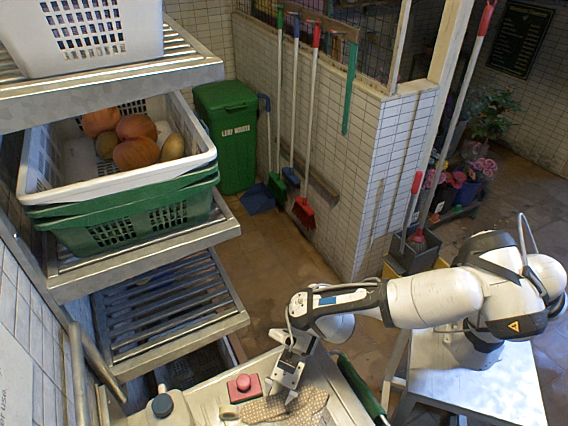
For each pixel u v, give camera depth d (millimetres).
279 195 2767
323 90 1961
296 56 2030
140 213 754
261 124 2912
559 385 1913
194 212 821
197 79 609
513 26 3350
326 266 2552
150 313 2175
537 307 672
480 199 3086
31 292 670
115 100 569
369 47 3565
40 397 561
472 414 1081
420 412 1815
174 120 1014
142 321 1076
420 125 1783
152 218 778
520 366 1166
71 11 523
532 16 3185
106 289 1165
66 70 571
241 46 2801
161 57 640
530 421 1041
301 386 1043
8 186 734
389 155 1805
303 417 990
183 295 1148
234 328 1079
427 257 2024
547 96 3282
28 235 759
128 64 622
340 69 1832
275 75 2425
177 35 749
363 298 765
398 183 1974
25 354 546
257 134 3060
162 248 792
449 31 1561
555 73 3168
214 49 2898
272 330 953
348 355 2049
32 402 530
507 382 1127
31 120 531
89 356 826
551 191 3210
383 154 1779
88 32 551
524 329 658
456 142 2732
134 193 699
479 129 2816
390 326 773
